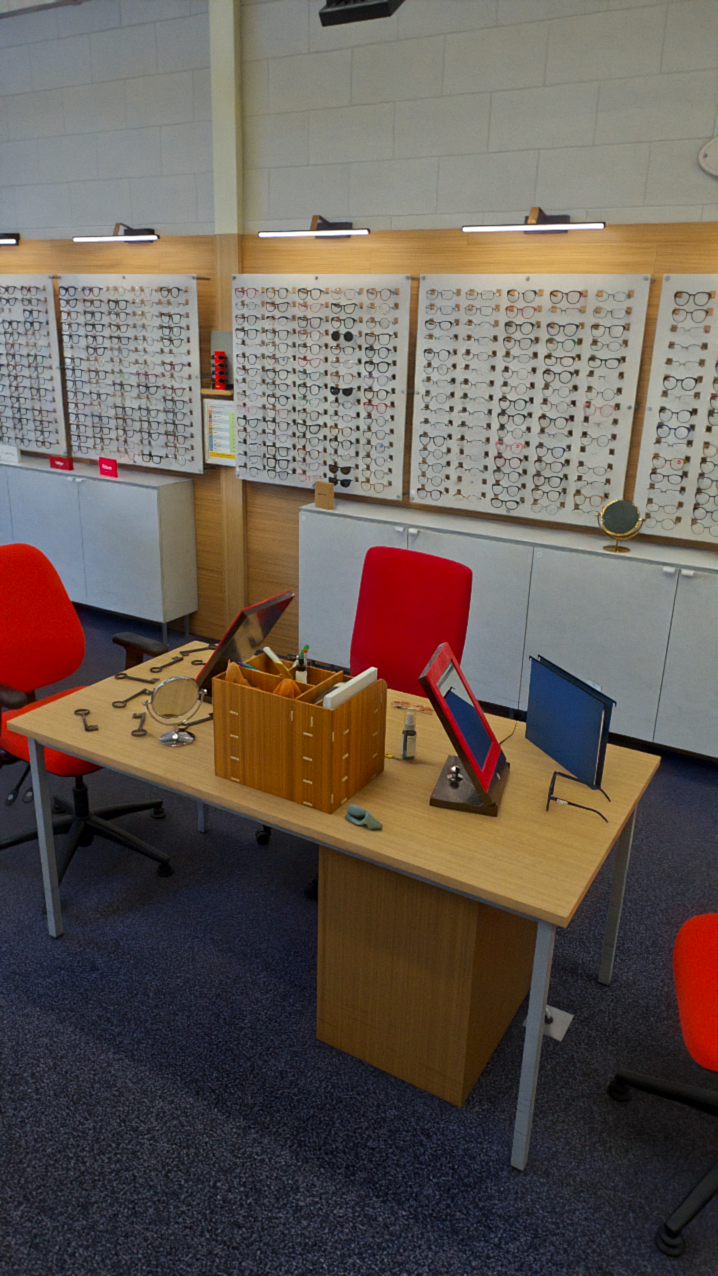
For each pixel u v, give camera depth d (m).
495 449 3.913
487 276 3.718
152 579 4.957
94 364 4.886
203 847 3.192
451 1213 1.905
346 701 2.000
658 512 3.635
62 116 4.768
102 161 4.718
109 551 5.068
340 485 4.372
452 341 3.874
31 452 5.602
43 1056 2.278
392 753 2.336
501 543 3.828
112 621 5.508
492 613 3.945
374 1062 2.267
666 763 3.904
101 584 5.179
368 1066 2.275
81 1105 2.140
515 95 3.593
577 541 3.776
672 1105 2.185
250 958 2.646
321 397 4.286
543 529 3.980
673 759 3.942
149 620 5.488
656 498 3.623
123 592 5.105
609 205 3.531
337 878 2.152
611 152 3.474
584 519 3.799
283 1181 1.965
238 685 2.072
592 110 3.467
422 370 3.983
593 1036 2.391
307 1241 1.839
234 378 4.513
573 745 2.233
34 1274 1.762
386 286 3.958
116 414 5.148
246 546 4.924
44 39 4.686
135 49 4.425
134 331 4.756
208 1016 2.423
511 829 2.000
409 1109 2.154
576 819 2.048
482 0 3.556
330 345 4.182
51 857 2.618
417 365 3.989
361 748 2.110
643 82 3.352
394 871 2.054
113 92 4.561
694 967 1.946
